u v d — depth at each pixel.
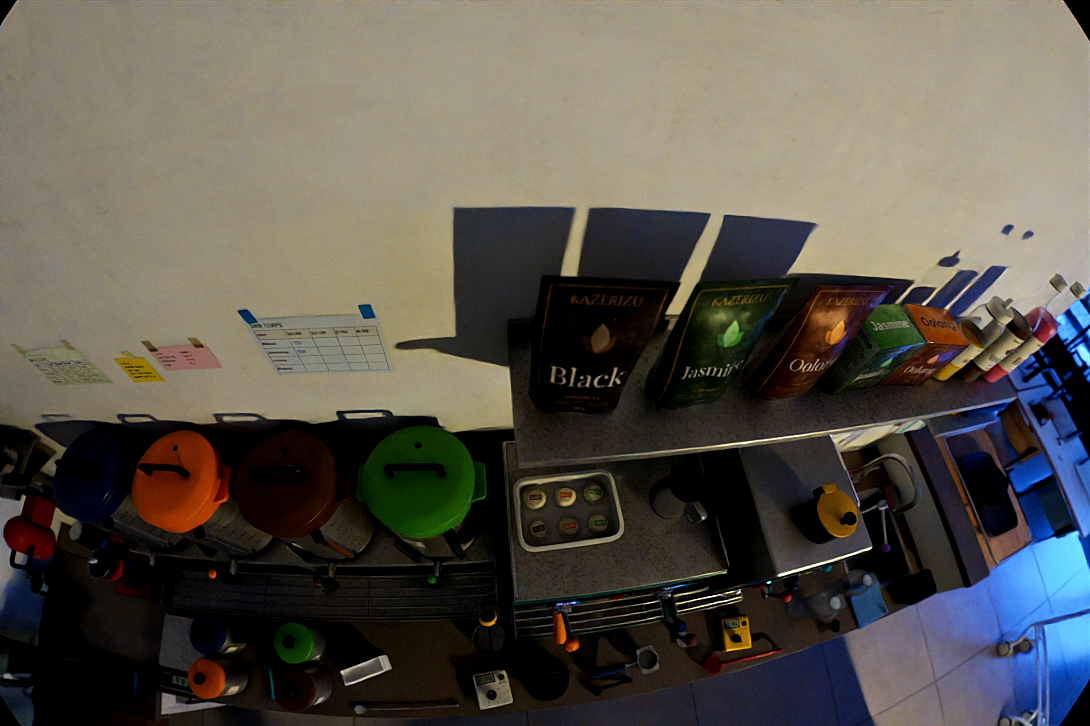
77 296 0.464
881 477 1.471
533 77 0.354
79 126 0.284
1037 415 1.919
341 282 0.539
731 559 0.844
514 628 1.080
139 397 0.702
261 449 0.774
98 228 0.388
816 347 0.529
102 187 0.348
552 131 0.403
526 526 0.831
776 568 0.692
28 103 0.240
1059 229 0.538
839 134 0.412
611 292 0.436
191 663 0.897
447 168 0.425
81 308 0.484
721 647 1.112
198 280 0.493
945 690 1.612
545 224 0.502
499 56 0.334
